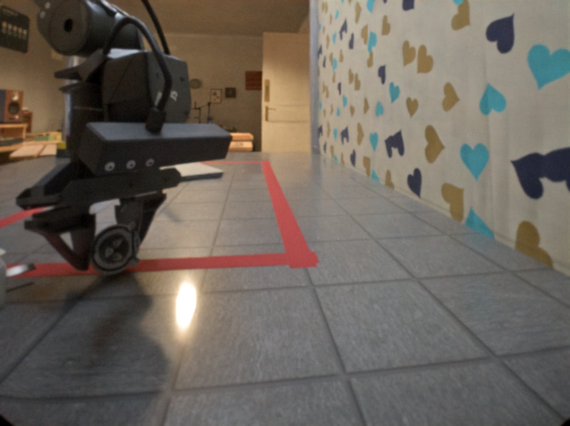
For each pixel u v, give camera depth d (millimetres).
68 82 1230
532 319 217
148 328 209
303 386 164
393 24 640
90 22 290
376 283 268
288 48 4162
